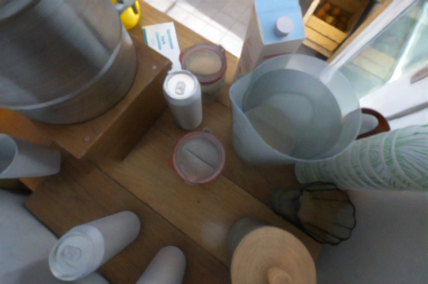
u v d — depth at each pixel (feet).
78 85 0.728
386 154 0.684
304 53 5.274
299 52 5.277
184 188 1.310
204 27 5.397
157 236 1.219
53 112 0.794
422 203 0.904
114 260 1.172
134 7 1.111
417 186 0.623
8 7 0.440
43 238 1.136
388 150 0.680
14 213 1.164
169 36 1.612
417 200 0.932
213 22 5.461
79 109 0.838
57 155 1.308
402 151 0.630
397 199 1.028
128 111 1.027
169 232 1.228
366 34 3.582
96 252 0.751
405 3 2.754
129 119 1.105
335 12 4.713
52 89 0.675
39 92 0.661
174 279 0.849
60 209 1.242
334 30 4.352
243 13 5.599
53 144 1.361
